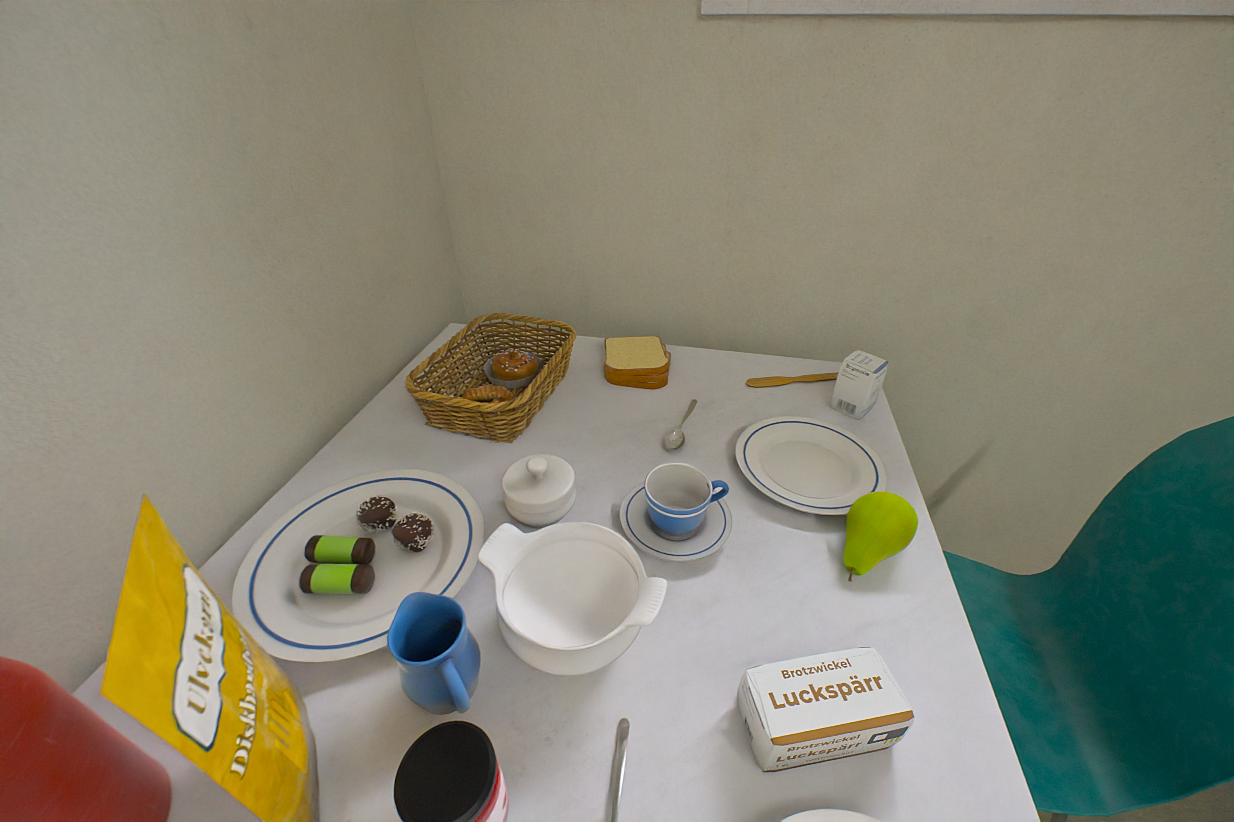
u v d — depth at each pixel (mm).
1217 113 697
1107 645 734
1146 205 773
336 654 463
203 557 588
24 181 399
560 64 827
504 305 1106
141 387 501
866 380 738
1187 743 595
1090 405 966
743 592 538
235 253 582
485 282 1083
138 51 463
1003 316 908
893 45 729
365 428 761
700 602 529
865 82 760
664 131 852
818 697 404
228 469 606
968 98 745
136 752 372
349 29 707
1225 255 788
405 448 724
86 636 479
